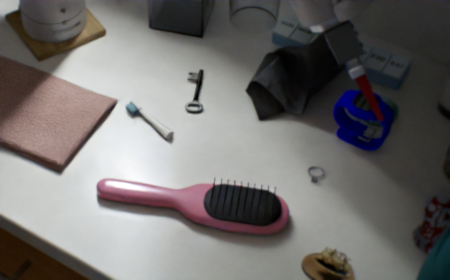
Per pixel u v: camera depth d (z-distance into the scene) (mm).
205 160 1206
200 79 1296
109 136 1236
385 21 1335
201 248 1113
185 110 1267
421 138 1229
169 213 1149
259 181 1182
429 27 1297
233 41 1360
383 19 1335
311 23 1119
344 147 1220
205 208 1130
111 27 1382
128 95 1287
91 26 1367
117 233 1129
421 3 1280
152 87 1297
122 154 1214
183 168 1198
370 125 1246
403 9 1304
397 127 1243
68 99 1268
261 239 1122
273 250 1111
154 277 1086
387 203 1157
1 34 1374
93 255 1108
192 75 1304
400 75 1273
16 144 1213
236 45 1354
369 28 1360
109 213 1150
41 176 1190
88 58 1338
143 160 1207
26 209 1155
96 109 1250
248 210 1124
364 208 1152
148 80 1306
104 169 1197
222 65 1326
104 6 1415
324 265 1081
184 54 1342
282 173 1191
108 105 1257
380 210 1150
